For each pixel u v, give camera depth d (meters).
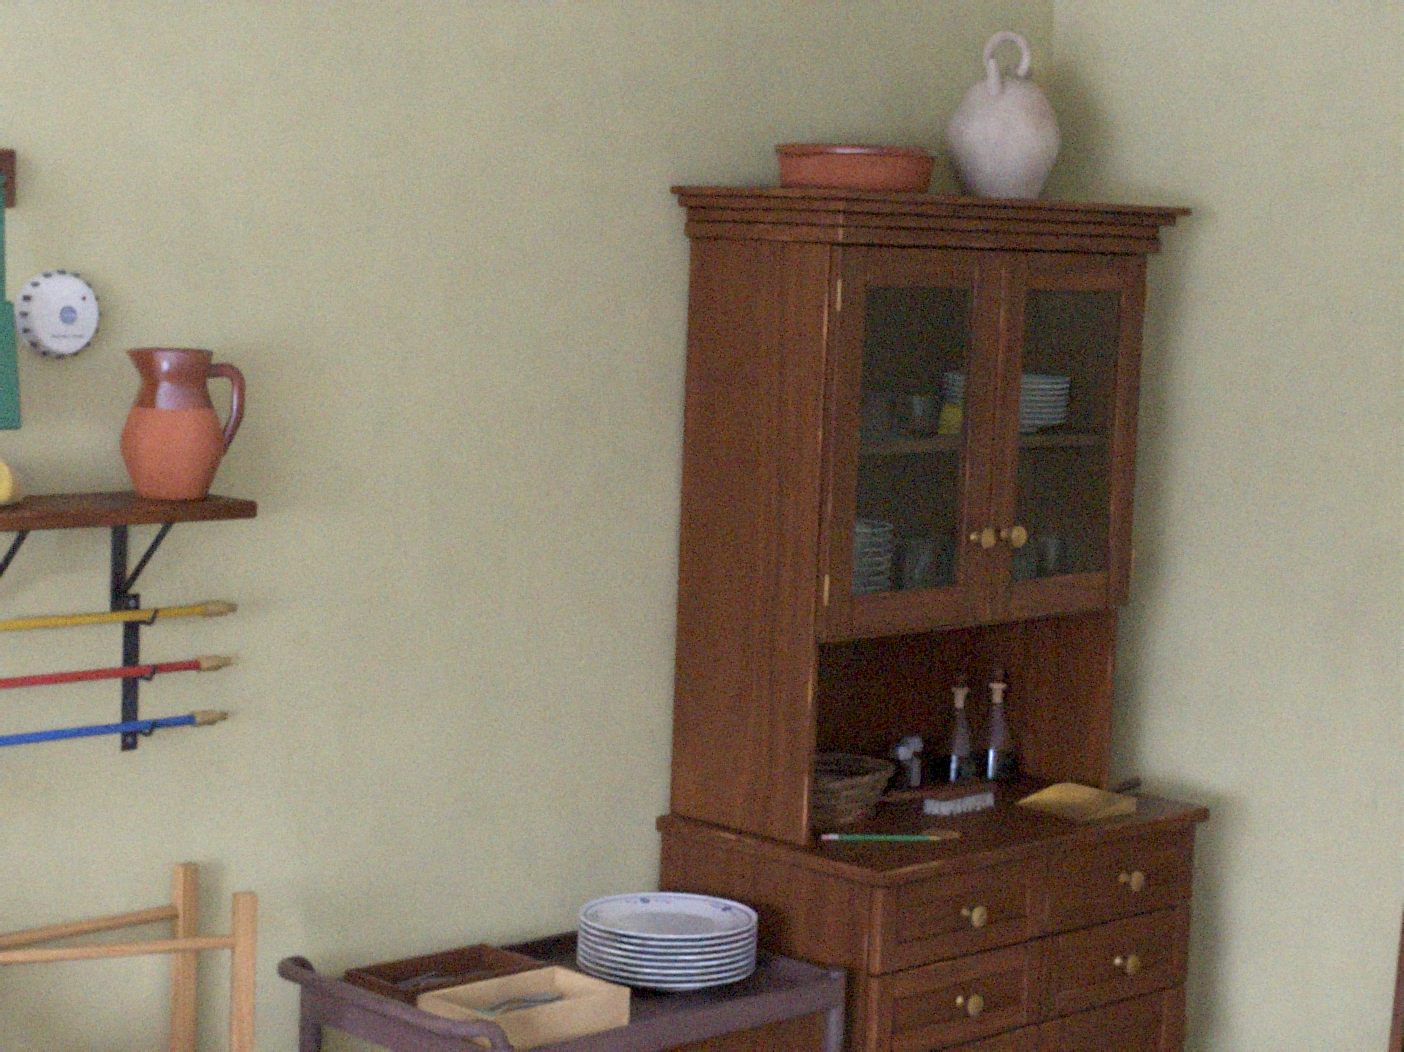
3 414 3.292
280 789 3.758
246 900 3.480
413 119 3.804
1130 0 4.669
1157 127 4.664
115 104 3.477
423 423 3.867
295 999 3.811
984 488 4.232
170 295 3.560
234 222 3.617
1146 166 4.678
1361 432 4.550
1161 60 4.653
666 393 4.186
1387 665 4.559
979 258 4.171
